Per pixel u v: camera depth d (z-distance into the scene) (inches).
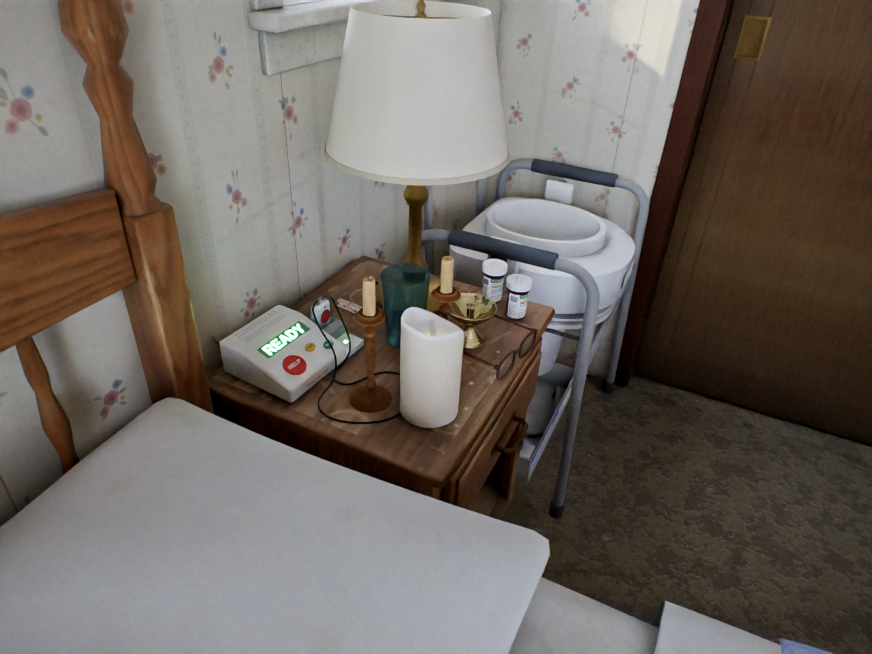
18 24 22.39
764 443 67.83
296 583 18.00
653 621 25.74
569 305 52.23
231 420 36.08
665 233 63.93
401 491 22.81
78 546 18.24
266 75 34.03
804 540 57.22
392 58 31.27
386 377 35.75
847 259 60.00
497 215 59.03
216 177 33.16
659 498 60.77
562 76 61.68
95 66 23.77
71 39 22.95
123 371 31.12
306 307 41.74
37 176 24.52
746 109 57.85
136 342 30.79
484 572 20.20
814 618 50.76
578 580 52.88
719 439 68.10
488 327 40.51
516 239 53.41
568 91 62.10
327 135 36.97
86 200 24.80
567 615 23.05
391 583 18.44
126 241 27.04
